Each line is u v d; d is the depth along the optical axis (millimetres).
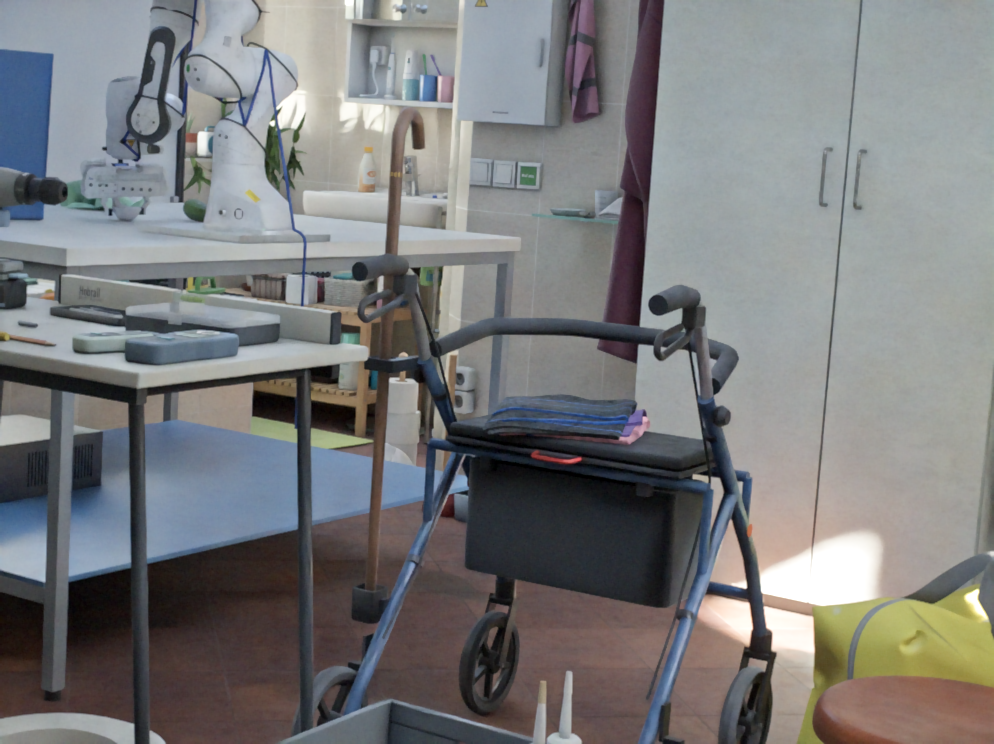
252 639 3793
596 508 2975
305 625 2697
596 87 5031
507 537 3066
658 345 2601
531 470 3031
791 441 4222
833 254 4129
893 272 4054
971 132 3933
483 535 3090
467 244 4241
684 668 3785
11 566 3393
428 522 3124
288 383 6506
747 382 4272
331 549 4639
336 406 6970
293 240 3724
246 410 5625
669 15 4311
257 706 3363
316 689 2927
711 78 4263
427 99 6510
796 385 4204
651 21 4443
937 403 4021
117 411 5132
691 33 4283
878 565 4127
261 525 3868
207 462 4533
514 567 3064
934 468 4036
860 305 4103
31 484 3990
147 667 2400
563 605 4231
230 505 4048
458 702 3462
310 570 2694
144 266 3368
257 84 3699
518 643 3468
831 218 4125
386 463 4674
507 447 3007
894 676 2273
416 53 6552
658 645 3945
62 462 3256
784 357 4215
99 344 2412
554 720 3392
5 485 3928
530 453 2986
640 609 4240
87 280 2957
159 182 4119
